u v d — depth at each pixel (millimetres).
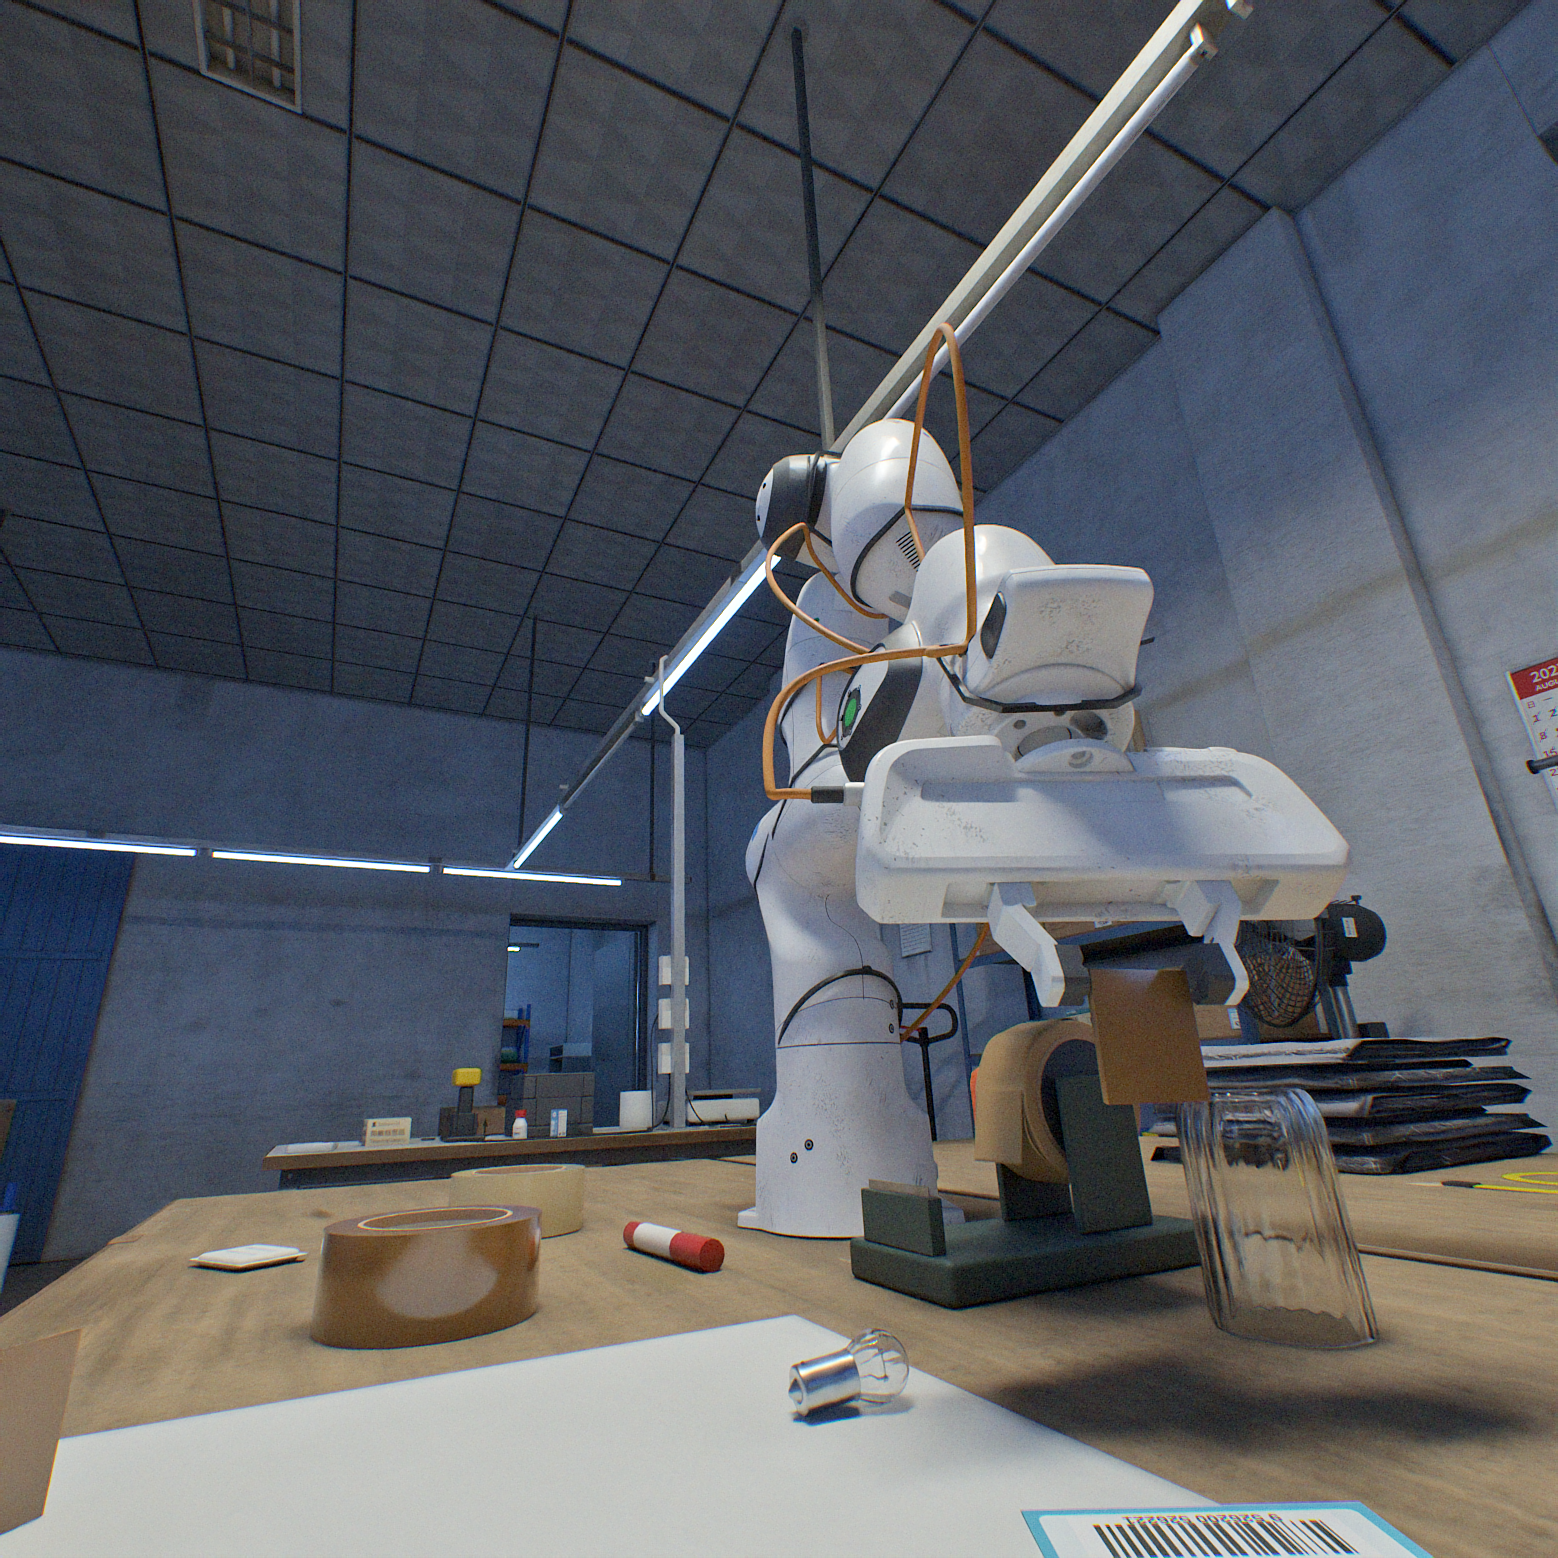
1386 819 2674
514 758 7540
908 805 361
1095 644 383
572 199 3193
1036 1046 539
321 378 3941
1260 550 3178
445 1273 416
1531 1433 265
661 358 3902
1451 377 2773
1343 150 3123
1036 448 4546
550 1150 2181
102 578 5362
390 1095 6260
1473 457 2687
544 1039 11805
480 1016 6712
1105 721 401
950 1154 1316
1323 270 3218
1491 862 2413
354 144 2982
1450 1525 214
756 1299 467
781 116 2946
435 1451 281
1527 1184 783
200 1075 5800
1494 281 2695
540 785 7564
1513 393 2611
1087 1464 254
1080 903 359
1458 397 2747
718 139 3010
